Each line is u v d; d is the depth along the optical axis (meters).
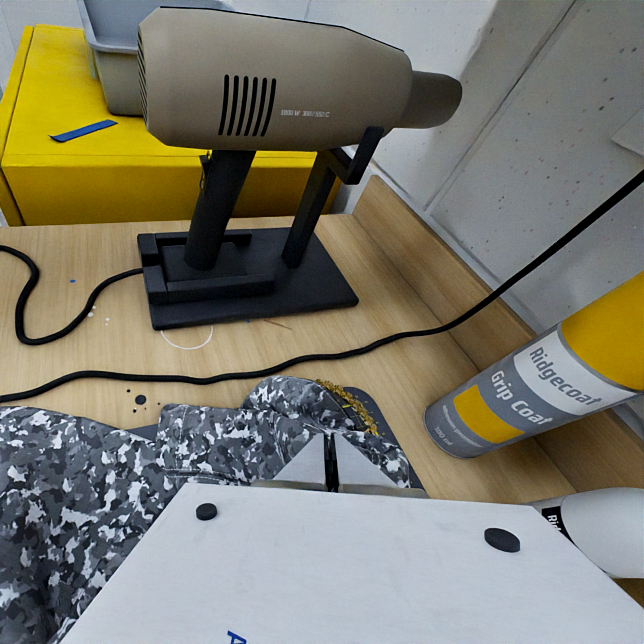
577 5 0.242
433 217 0.375
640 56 0.215
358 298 0.358
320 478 0.125
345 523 0.082
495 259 0.317
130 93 0.441
